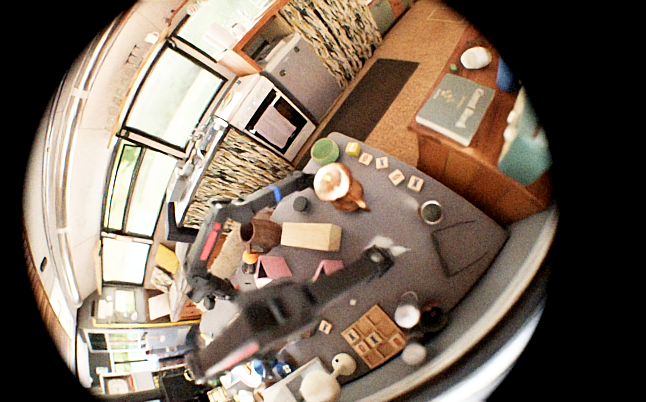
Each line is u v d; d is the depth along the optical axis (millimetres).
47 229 595
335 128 1638
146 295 2252
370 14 1061
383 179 541
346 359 457
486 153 238
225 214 445
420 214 419
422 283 401
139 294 2238
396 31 1289
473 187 355
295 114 1537
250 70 1173
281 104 1399
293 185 595
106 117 904
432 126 323
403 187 493
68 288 1007
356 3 935
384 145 1281
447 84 284
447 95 286
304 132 1703
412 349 249
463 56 225
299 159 1878
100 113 821
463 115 260
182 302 2049
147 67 897
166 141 1527
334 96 1610
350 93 1600
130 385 964
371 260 380
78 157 822
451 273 354
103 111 838
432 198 428
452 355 179
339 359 470
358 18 1070
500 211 303
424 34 1044
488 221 307
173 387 987
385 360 385
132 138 1265
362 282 340
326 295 274
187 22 859
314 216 693
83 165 914
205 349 236
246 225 716
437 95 304
